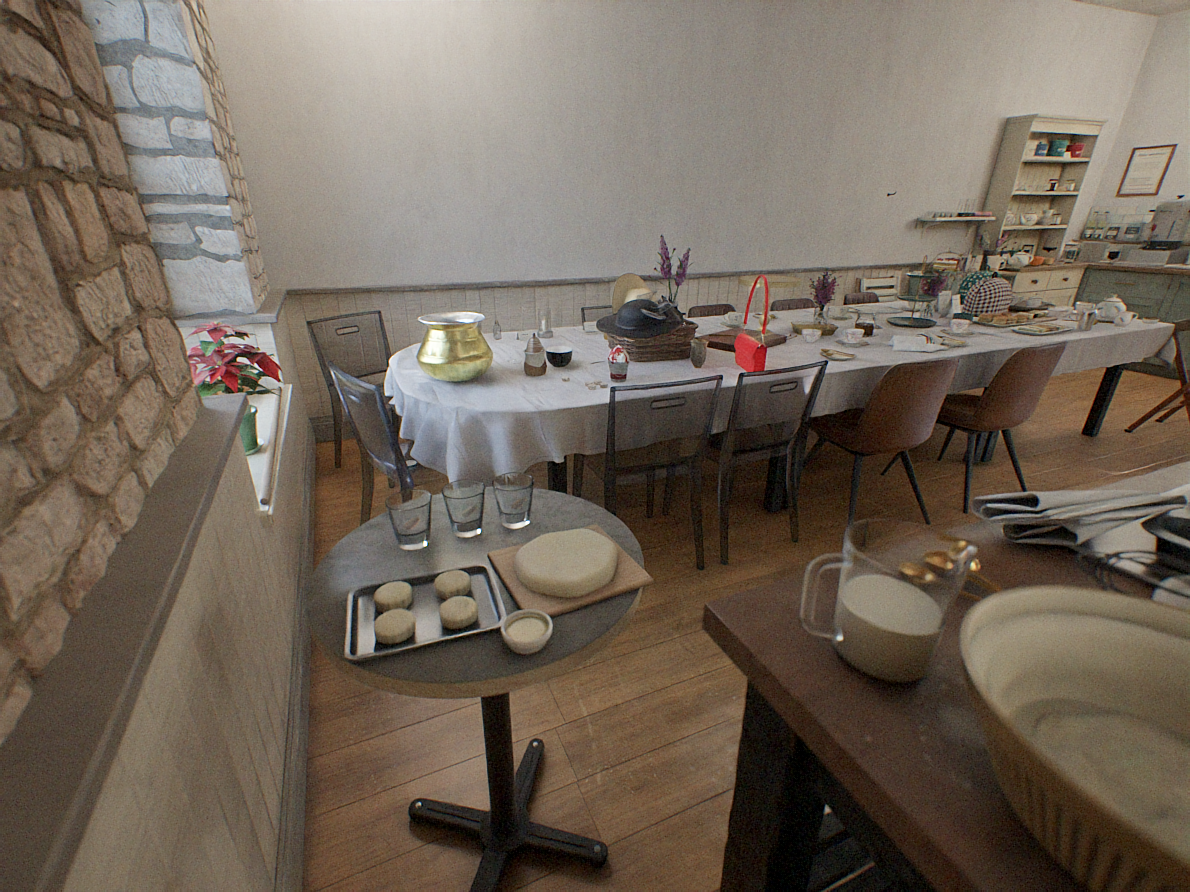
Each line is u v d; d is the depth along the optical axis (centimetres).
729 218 431.3
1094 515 77.5
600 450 212.7
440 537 113.1
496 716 118.4
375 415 371.1
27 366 67.8
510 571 100.7
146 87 213.8
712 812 143.7
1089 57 520.1
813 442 370.6
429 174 339.1
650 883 128.8
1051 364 270.4
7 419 62.9
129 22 206.4
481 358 219.1
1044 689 51.1
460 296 367.1
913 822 45.8
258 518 152.7
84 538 73.6
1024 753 37.1
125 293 102.3
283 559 181.0
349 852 134.7
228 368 173.9
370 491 301.7
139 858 62.5
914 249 519.8
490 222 362.5
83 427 79.5
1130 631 50.4
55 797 47.9
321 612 92.2
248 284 248.2
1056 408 437.5
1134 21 526.0
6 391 63.0
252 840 103.2
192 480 101.1
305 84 301.5
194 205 231.3
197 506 92.5
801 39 403.5
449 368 214.4
